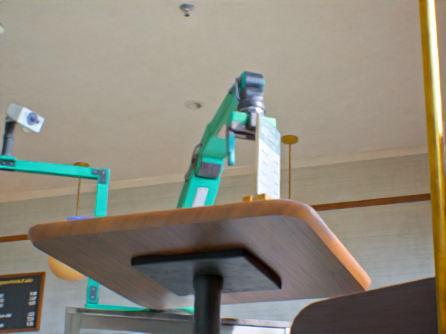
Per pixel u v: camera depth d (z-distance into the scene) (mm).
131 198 7009
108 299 6749
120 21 4953
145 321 2296
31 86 5674
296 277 2113
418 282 1466
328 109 5838
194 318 2021
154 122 6092
